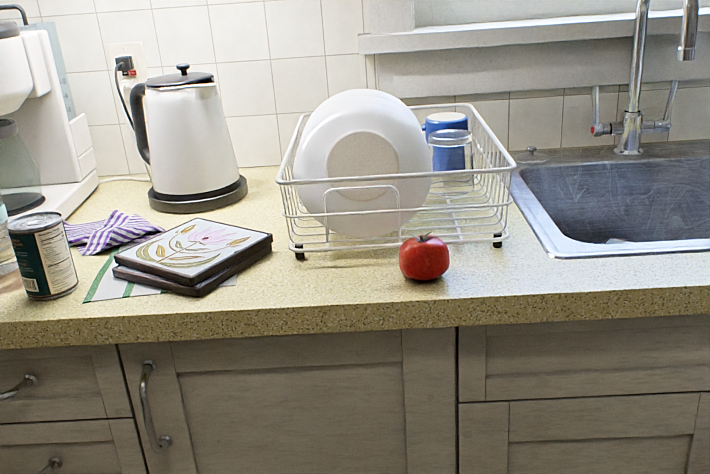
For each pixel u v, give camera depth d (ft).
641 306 2.599
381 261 2.959
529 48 4.126
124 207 3.896
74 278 2.884
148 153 4.054
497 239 2.909
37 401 2.985
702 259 2.763
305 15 4.099
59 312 2.713
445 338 2.822
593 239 4.228
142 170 4.513
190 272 2.778
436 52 4.144
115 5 4.091
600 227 4.200
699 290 2.568
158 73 4.252
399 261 2.739
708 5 4.272
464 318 2.632
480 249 3.007
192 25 4.132
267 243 3.087
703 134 4.359
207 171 3.695
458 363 2.875
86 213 3.842
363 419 3.030
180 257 2.931
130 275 2.910
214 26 4.132
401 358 2.866
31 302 2.815
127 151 4.461
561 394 2.929
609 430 3.004
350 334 2.822
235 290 2.790
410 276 2.710
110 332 2.682
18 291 2.925
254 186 4.102
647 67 4.162
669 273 2.668
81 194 3.942
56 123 3.795
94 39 4.174
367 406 3.001
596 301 2.593
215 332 2.674
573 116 4.324
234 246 3.006
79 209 3.918
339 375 2.937
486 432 3.017
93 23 4.135
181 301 2.730
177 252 2.986
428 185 3.043
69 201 3.755
